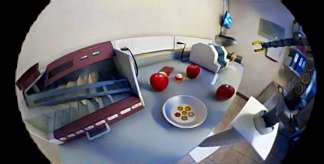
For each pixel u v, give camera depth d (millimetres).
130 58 137
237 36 974
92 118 145
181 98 286
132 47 390
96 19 197
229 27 924
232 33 1014
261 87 961
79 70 210
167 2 318
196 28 639
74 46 207
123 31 335
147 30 414
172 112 255
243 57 1096
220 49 507
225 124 929
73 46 203
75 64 141
